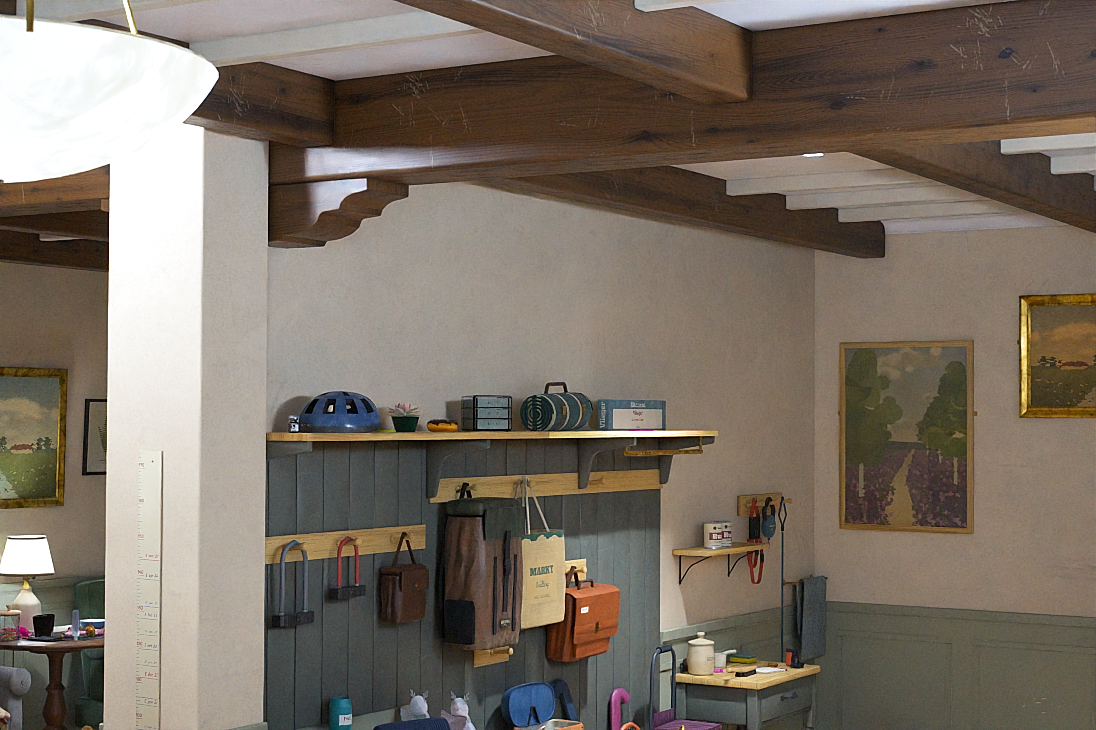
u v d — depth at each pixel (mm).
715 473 7974
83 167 1854
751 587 8272
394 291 5992
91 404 10010
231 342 5137
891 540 8668
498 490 6468
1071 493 8224
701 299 7876
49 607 9767
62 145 1760
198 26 4457
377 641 5867
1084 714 8167
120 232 5205
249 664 5189
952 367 8517
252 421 5209
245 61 4596
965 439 8475
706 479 7900
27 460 9628
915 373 8612
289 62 4904
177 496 5063
